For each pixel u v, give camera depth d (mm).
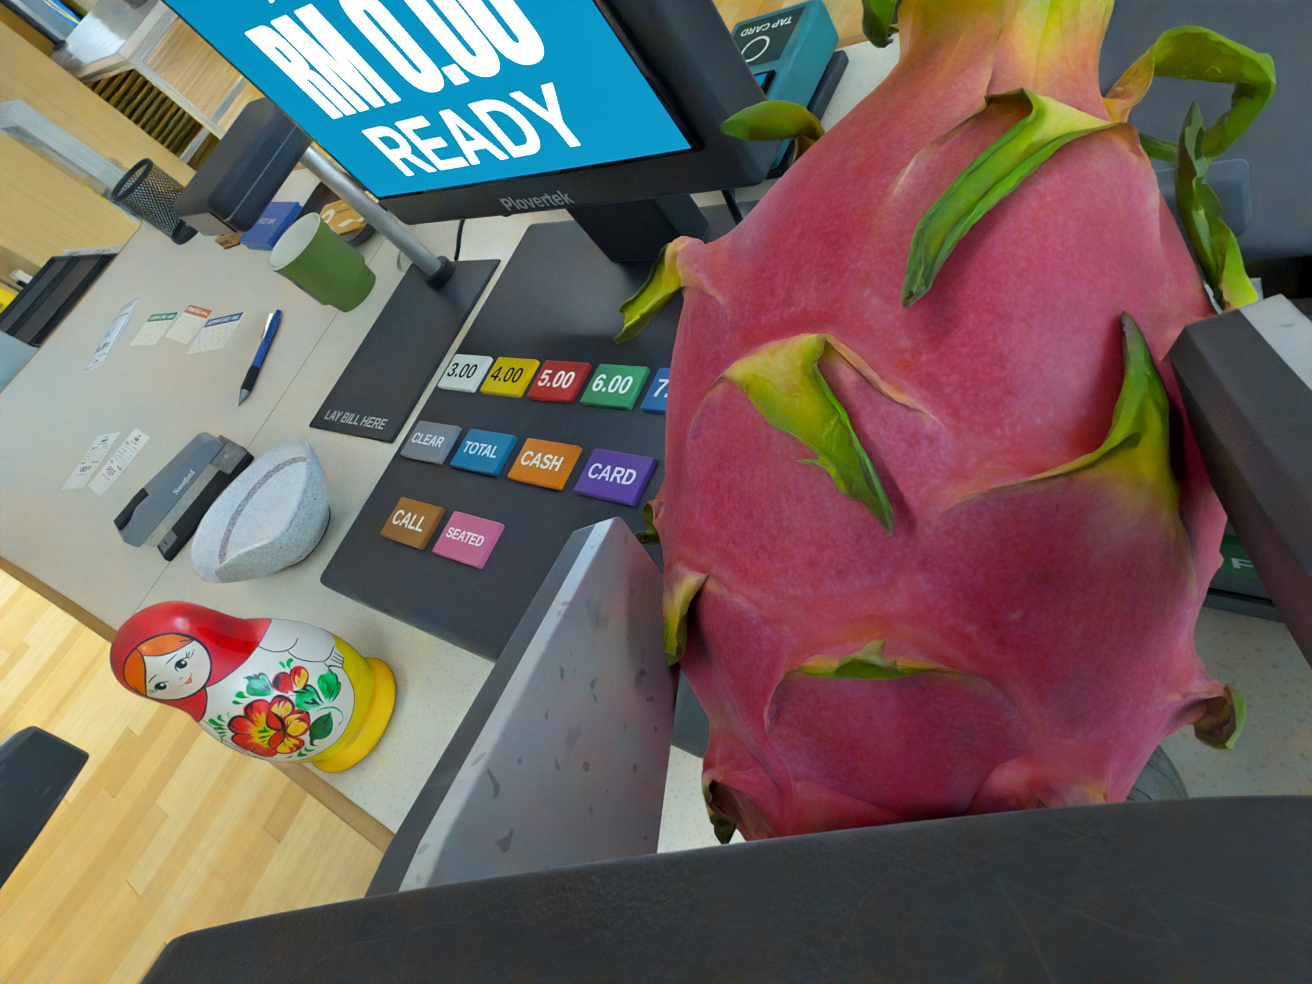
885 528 82
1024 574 85
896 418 87
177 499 846
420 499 598
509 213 541
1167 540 86
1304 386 70
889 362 89
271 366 974
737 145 396
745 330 101
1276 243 266
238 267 1205
